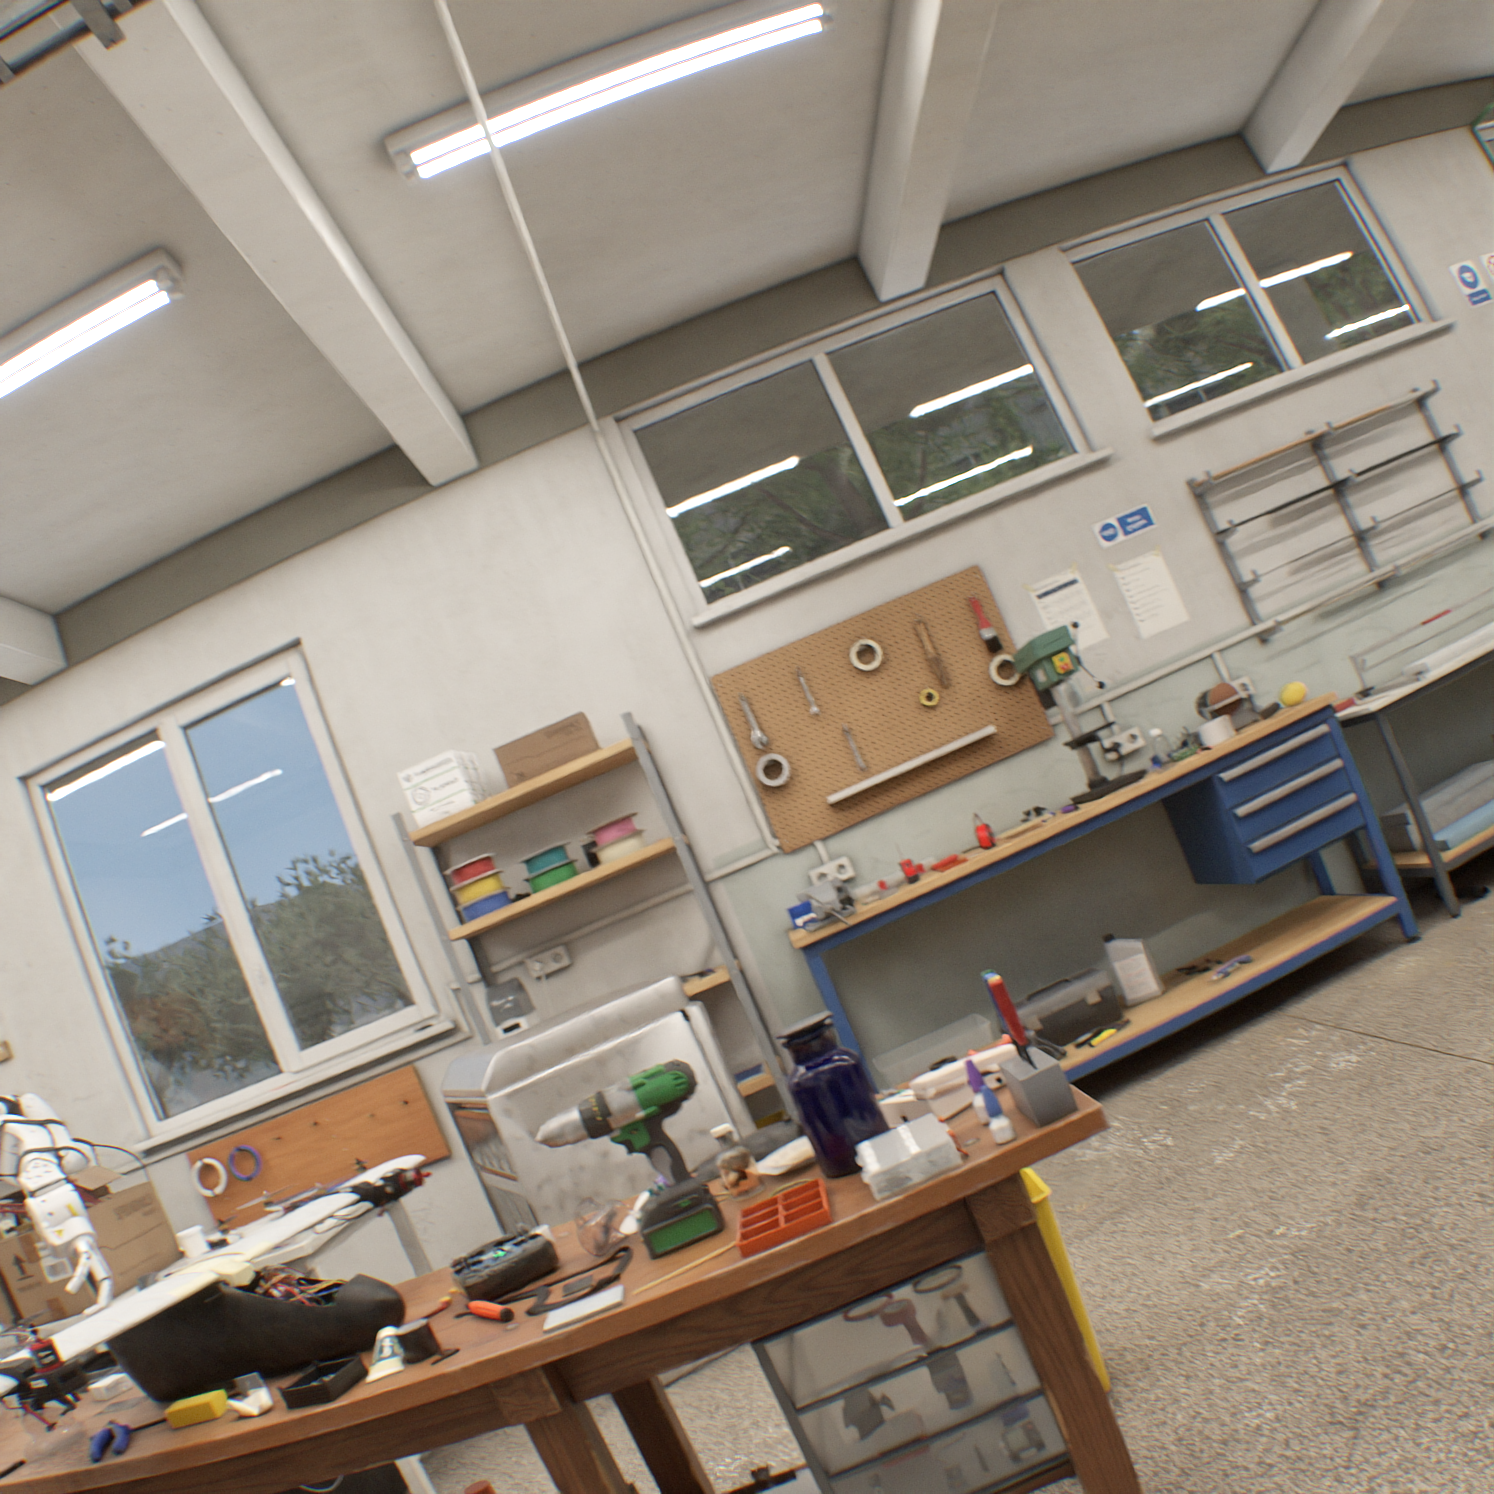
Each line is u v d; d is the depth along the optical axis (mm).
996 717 4786
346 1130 4655
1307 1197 2530
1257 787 4083
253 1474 1480
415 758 4821
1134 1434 1915
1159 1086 3916
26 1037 4733
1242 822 4073
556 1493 2625
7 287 2823
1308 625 4828
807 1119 1643
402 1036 4797
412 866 4363
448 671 4851
